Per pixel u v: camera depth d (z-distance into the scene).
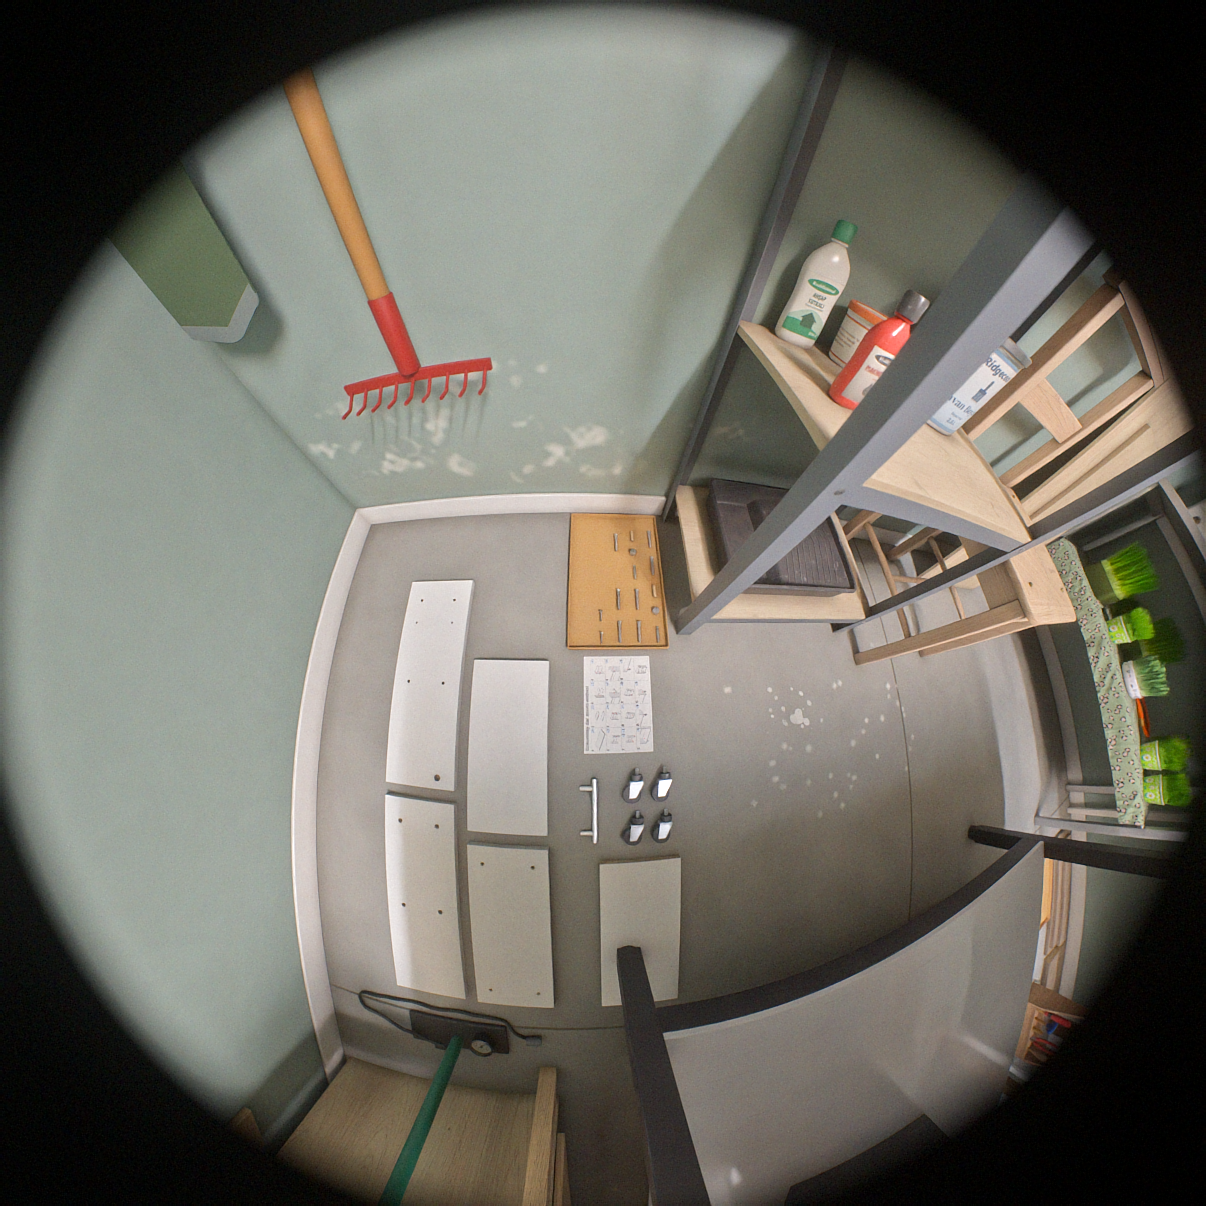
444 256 0.212
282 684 0.443
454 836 0.479
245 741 0.340
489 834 0.498
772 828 0.518
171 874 0.146
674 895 0.457
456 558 0.697
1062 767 0.518
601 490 0.689
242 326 0.165
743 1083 0.165
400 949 0.374
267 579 0.409
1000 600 0.291
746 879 0.480
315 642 0.537
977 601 0.773
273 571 0.423
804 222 0.160
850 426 0.166
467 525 0.732
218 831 0.245
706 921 0.448
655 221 0.192
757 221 0.174
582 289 0.276
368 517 0.694
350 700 0.564
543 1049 0.318
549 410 0.471
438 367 0.315
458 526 0.730
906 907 0.421
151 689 0.188
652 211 0.182
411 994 0.343
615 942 0.419
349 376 0.336
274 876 0.319
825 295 0.207
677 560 0.723
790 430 0.480
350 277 0.201
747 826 0.521
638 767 0.560
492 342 0.339
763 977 0.390
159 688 0.200
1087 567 0.387
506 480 0.641
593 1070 0.299
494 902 0.435
